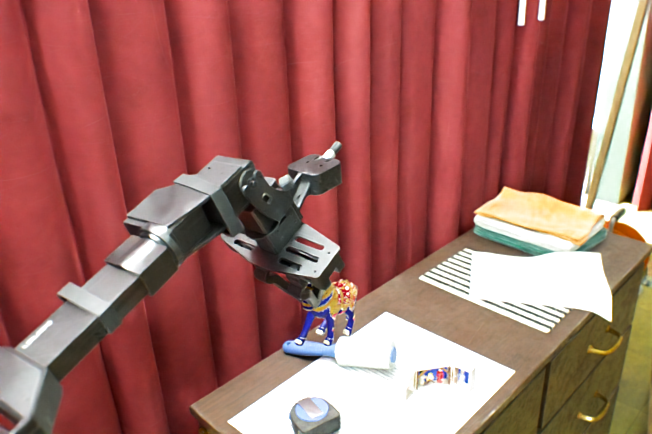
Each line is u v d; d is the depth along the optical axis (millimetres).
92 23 886
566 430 1377
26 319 919
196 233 535
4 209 839
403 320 1245
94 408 1033
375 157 1423
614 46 3128
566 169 2281
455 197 1667
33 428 392
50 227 887
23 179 836
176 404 1196
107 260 501
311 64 1170
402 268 1674
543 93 1981
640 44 3024
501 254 1476
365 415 1004
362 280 1468
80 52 820
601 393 1522
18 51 793
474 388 1051
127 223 535
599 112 3606
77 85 836
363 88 1269
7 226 850
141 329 1027
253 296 1219
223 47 993
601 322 1342
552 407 1248
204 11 956
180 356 1149
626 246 1482
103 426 1060
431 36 1444
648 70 3176
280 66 1125
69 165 903
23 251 871
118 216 934
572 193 2410
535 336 1176
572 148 2333
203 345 1179
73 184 917
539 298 1286
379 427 978
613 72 3176
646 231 3080
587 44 2157
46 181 869
